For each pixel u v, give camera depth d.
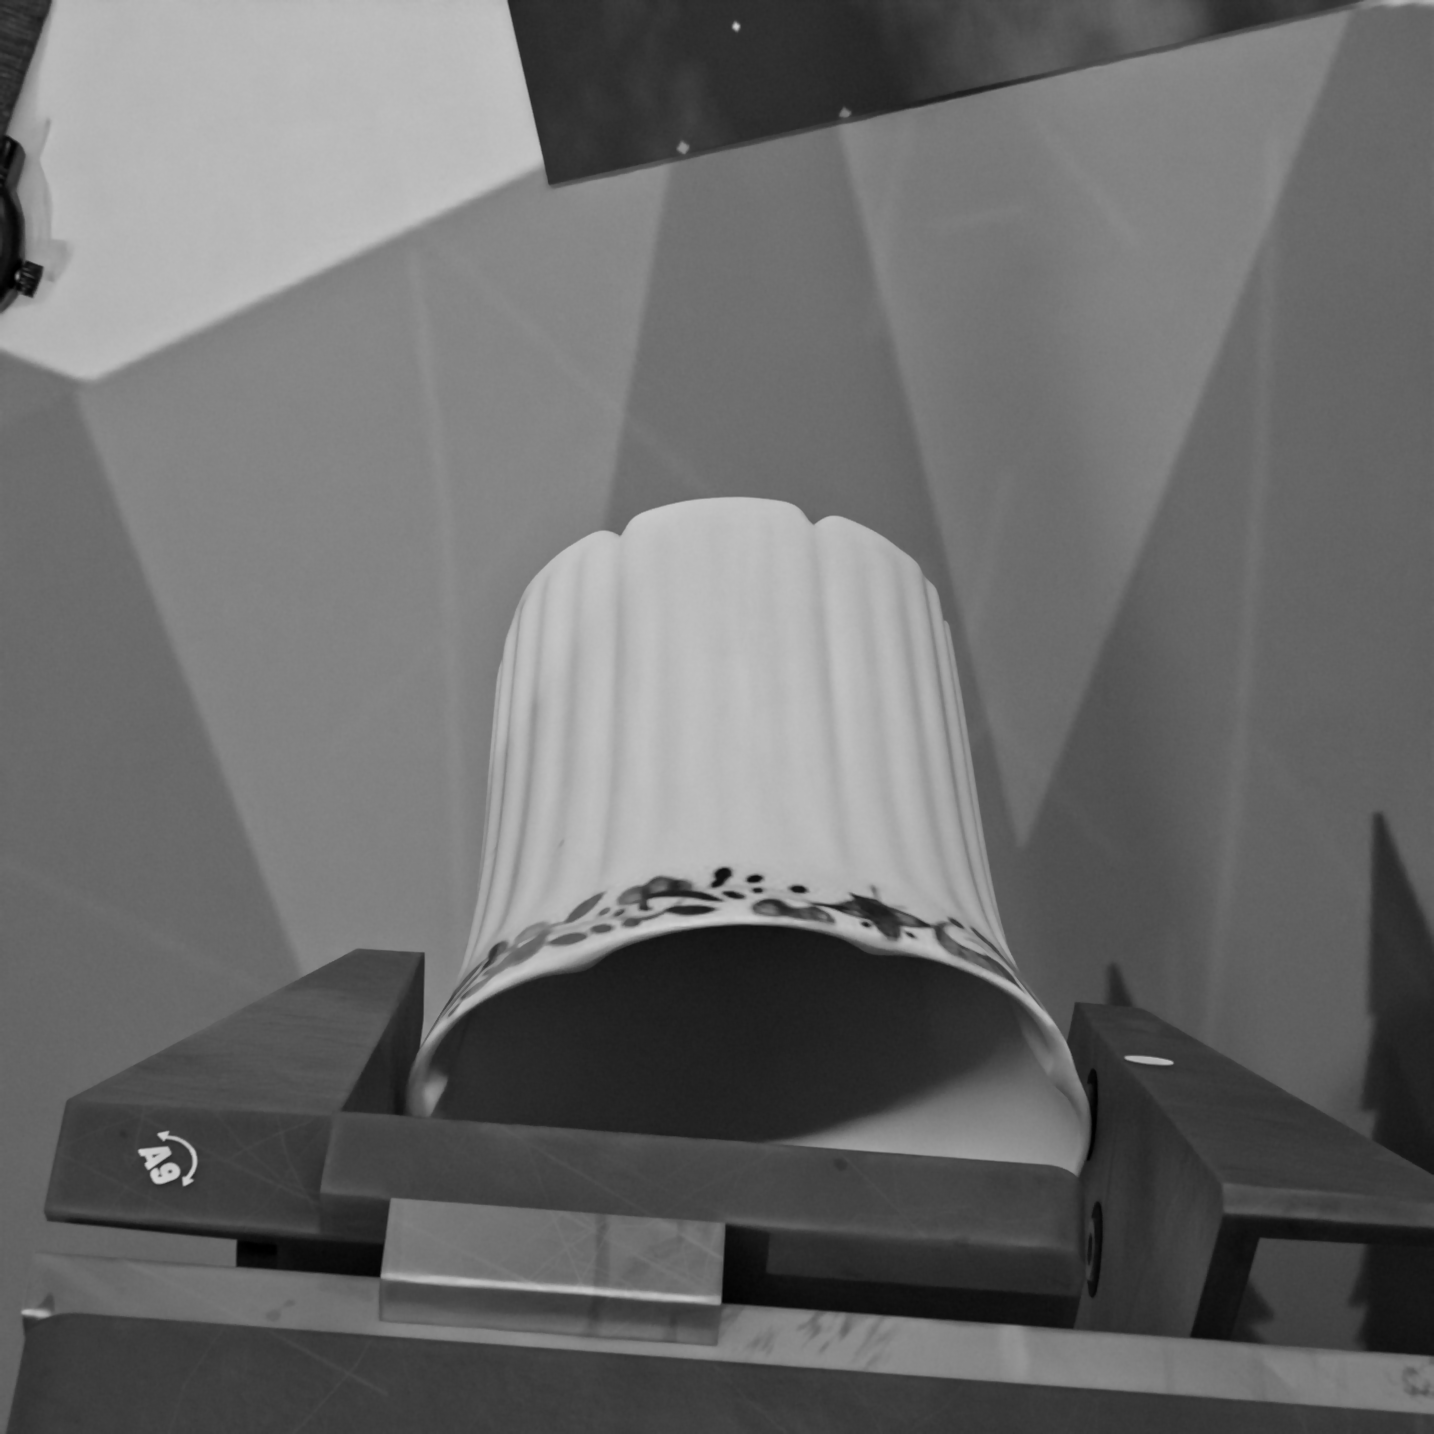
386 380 0.636
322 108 0.629
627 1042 0.365
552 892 0.326
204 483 0.638
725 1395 0.249
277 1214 0.256
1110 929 0.656
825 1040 0.366
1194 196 0.638
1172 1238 0.285
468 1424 0.246
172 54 0.627
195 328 0.634
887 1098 0.359
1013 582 0.646
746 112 0.630
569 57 0.627
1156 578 0.647
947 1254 0.254
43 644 0.640
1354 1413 0.251
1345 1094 0.662
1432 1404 0.252
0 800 0.644
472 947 0.337
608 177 0.633
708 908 0.312
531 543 0.642
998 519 0.644
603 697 0.342
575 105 0.629
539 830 0.335
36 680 0.641
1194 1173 0.277
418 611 0.642
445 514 0.640
